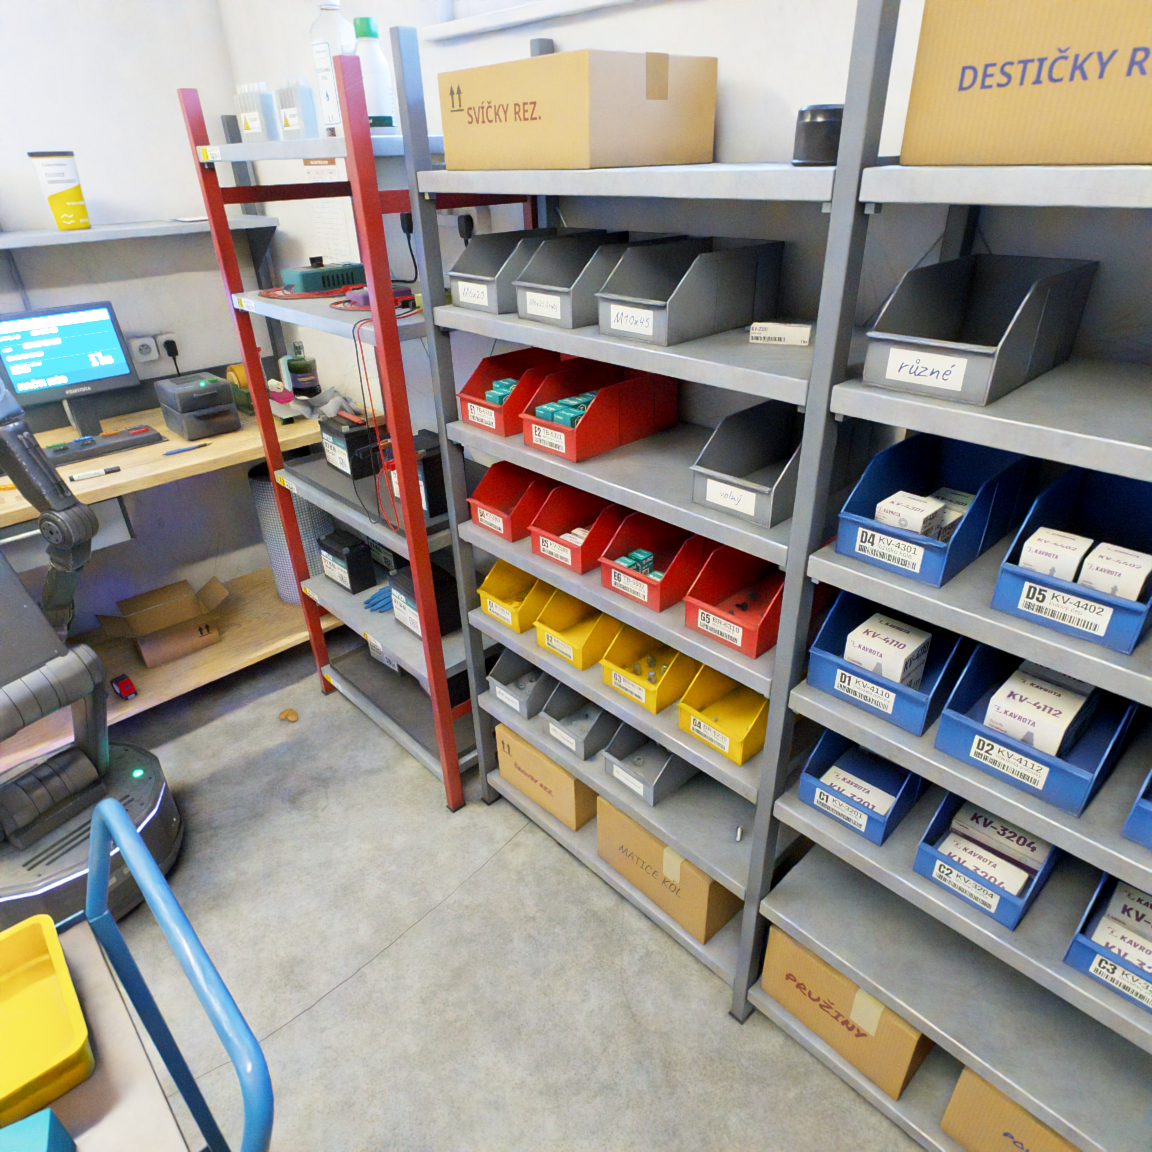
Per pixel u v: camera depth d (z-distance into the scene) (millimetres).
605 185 1098
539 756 1943
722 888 1620
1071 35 691
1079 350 1062
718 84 1306
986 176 753
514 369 1687
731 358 1089
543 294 1321
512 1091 1530
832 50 1155
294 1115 1503
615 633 1686
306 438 2371
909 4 1061
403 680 2534
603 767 1760
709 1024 1636
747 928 1496
